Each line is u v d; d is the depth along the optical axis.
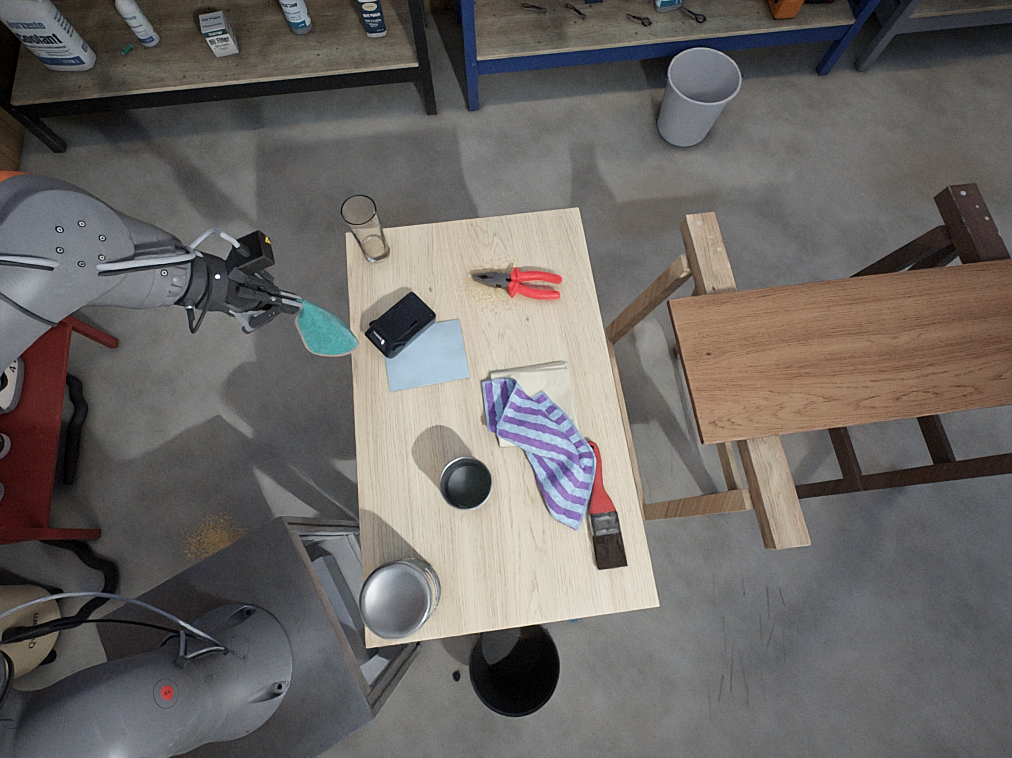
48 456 1.485
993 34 2.253
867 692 1.508
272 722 0.946
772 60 2.205
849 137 2.089
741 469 1.696
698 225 1.134
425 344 0.960
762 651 1.539
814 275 1.905
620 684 1.512
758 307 1.057
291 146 2.065
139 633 0.989
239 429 1.728
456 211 1.980
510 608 0.832
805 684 1.514
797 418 0.989
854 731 1.479
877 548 1.626
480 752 1.460
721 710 1.493
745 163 2.050
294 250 1.927
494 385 0.931
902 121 2.113
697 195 2.005
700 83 2.022
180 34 1.911
